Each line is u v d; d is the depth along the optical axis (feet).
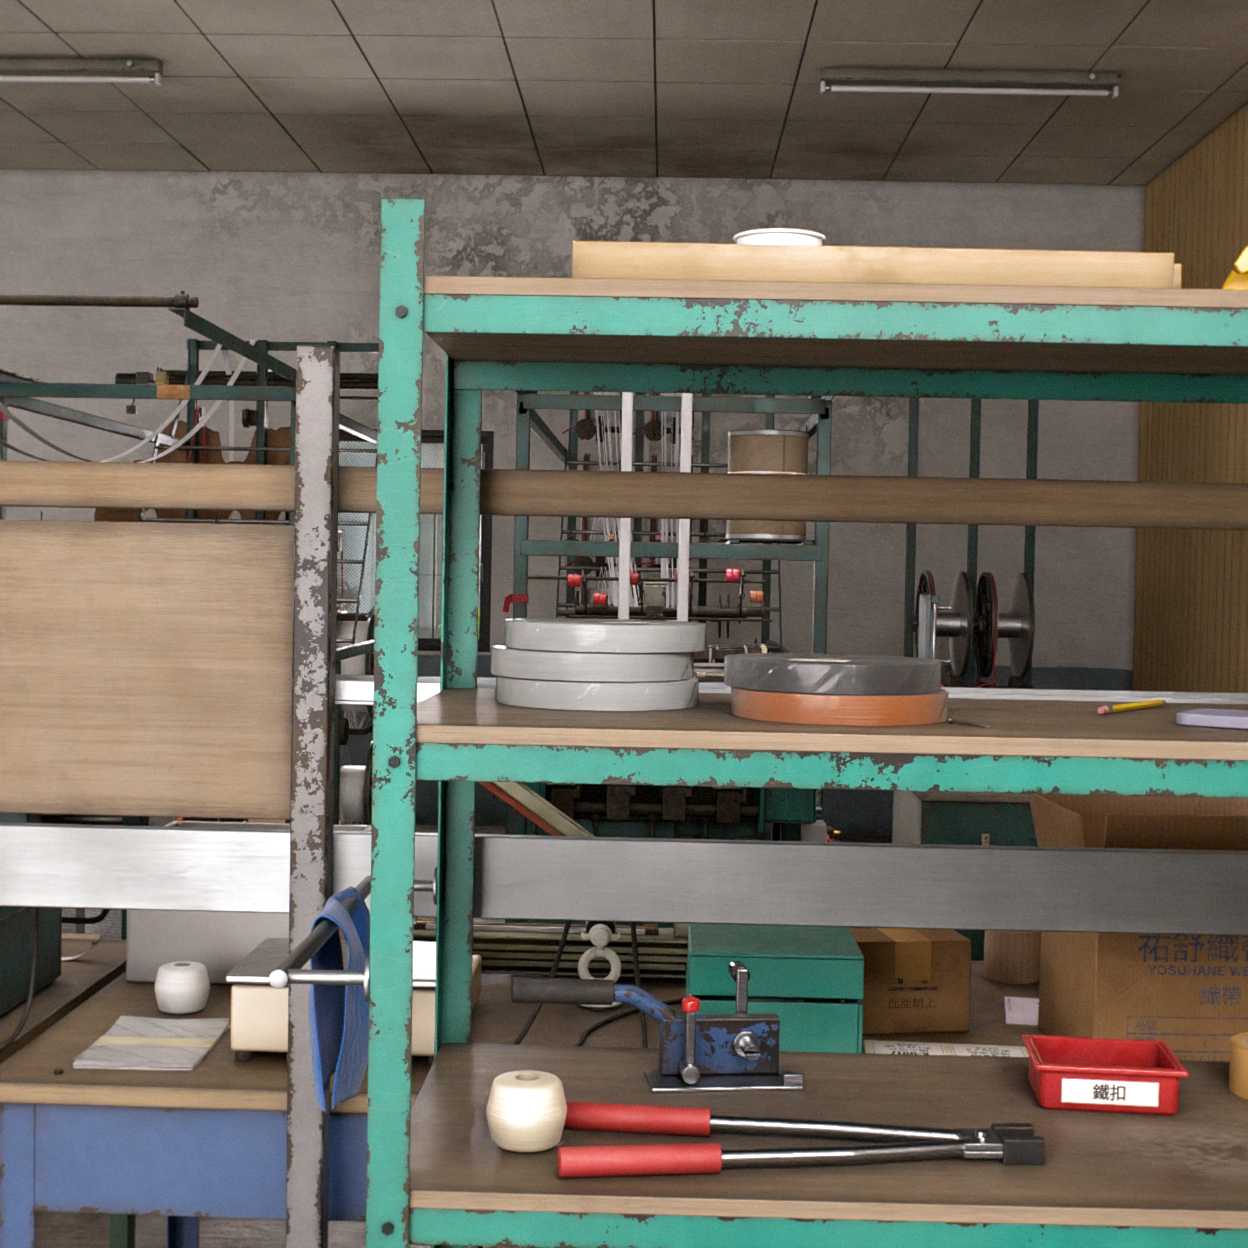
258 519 24.277
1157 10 20.826
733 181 30.215
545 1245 4.596
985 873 6.134
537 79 24.331
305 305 30.438
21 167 30.325
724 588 30.425
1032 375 5.924
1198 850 6.161
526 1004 7.642
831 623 30.402
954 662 24.805
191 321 13.154
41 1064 6.568
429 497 6.138
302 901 6.057
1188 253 27.479
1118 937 6.616
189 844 6.192
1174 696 6.438
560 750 4.557
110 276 30.496
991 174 29.468
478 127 27.034
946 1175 4.790
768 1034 5.684
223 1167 6.390
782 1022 6.511
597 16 21.495
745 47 22.636
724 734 4.543
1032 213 30.120
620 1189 4.635
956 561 30.324
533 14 21.465
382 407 4.524
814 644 16.920
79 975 8.000
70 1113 6.397
